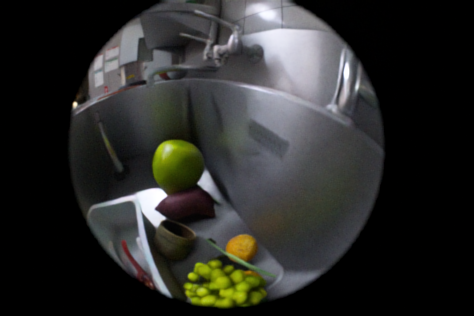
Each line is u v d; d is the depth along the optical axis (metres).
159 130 0.430
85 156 0.157
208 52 0.257
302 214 0.110
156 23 0.232
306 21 0.084
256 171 0.179
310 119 0.088
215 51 0.223
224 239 0.220
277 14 0.121
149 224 0.182
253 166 0.183
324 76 0.112
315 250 0.083
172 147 0.250
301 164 0.108
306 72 0.137
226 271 0.102
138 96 0.311
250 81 0.261
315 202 0.094
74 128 0.103
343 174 0.065
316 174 0.092
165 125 0.435
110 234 0.122
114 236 0.133
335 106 0.085
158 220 0.232
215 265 0.102
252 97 0.148
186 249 0.146
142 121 0.368
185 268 0.143
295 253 0.117
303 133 0.099
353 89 0.055
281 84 0.192
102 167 0.254
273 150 0.140
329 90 0.115
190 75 0.658
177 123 0.462
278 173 0.140
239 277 0.082
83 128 0.153
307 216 0.103
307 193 0.104
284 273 0.124
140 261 0.116
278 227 0.153
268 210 0.170
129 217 0.177
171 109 0.416
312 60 0.116
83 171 0.134
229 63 0.304
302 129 0.099
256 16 0.166
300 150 0.106
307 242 0.099
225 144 0.248
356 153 0.051
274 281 0.113
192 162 0.260
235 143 0.213
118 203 0.149
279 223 0.150
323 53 0.092
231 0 0.176
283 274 0.123
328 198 0.079
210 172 0.388
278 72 0.186
